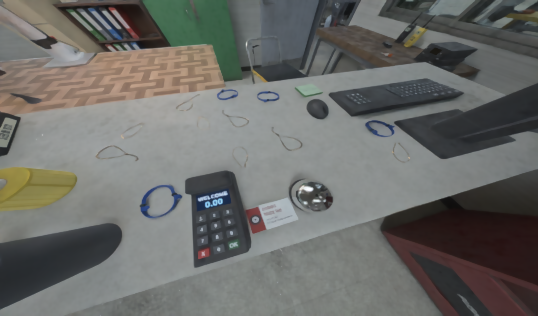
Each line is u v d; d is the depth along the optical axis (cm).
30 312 15.6
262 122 34.2
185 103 38.8
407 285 83.1
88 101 66.1
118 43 155.0
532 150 29.0
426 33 88.5
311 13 166.8
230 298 80.0
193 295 80.7
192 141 30.6
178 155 28.4
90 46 141.0
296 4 154.5
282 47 198.0
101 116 35.6
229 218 18.2
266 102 39.1
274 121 34.4
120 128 33.0
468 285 57.8
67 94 69.7
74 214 21.7
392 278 85.0
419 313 76.5
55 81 77.3
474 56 74.9
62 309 15.8
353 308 77.6
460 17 76.3
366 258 90.7
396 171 26.1
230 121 34.4
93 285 16.9
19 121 34.3
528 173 71.7
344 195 23.4
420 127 31.3
